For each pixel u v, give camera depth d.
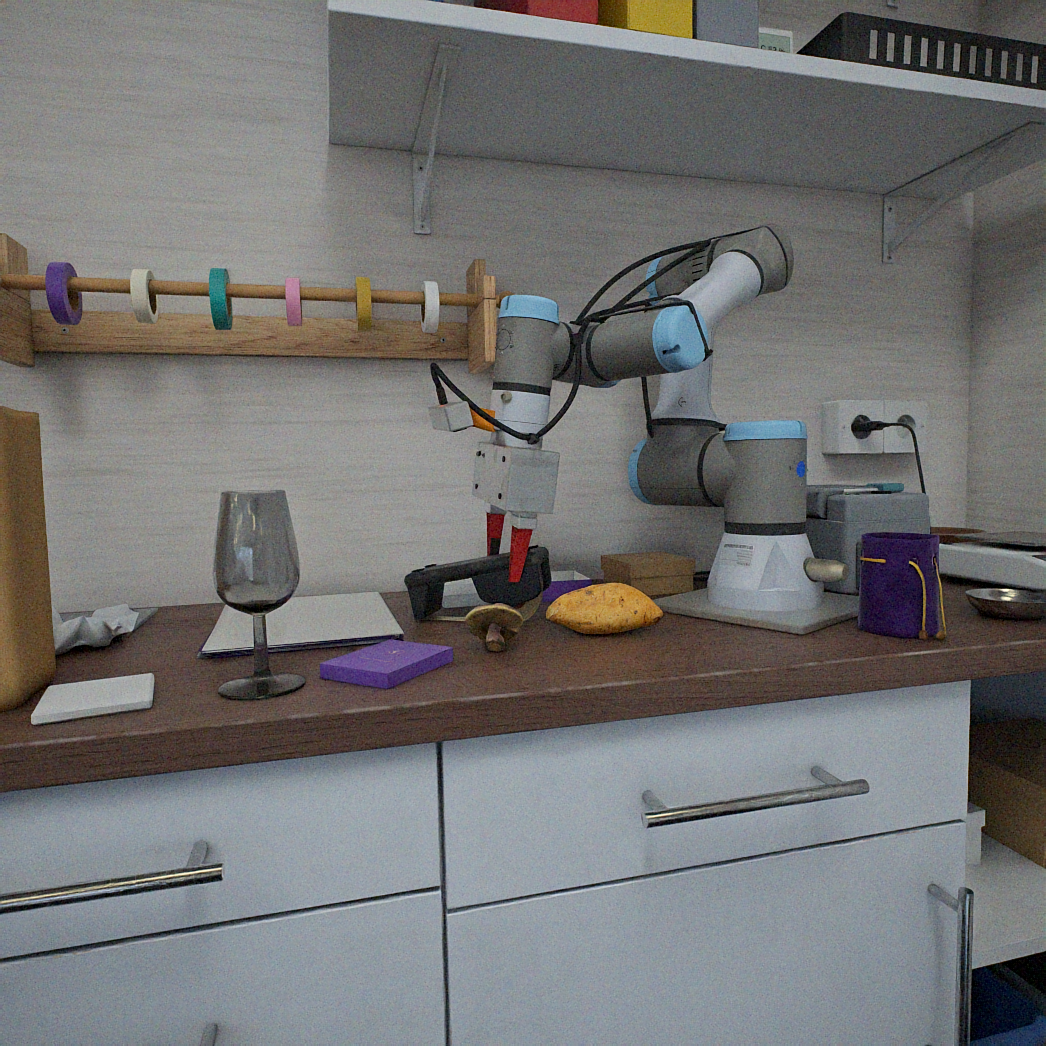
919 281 1.206
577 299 1.056
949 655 0.649
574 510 1.076
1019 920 0.772
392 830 0.544
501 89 0.824
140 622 0.816
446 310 1.008
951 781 0.677
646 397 0.905
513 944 0.575
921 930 0.680
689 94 0.843
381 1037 0.552
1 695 0.521
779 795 0.581
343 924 0.539
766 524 0.794
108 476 0.914
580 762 0.579
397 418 1.001
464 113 0.878
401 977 0.553
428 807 0.550
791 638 0.697
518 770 0.566
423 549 1.022
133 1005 0.505
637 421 1.093
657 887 0.605
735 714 0.613
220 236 0.928
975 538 0.991
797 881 0.640
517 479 0.712
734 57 0.783
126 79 0.889
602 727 0.582
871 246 1.177
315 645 0.694
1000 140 0.973
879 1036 0.676
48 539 0.901
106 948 0.498
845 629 0.730
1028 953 0.743
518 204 1.024
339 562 0.994
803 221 1.142
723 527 1.142
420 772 0.546
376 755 0.537
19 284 0.796
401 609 0.879
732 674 0.593
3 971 0.482
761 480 0.792
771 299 1.137
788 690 0.608
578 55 0.759
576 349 0.763
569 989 0.590
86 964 0.495
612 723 0.584
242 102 0.924
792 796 0.582
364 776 0.535
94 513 0.912
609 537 1.094
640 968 0.606
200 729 0.490
